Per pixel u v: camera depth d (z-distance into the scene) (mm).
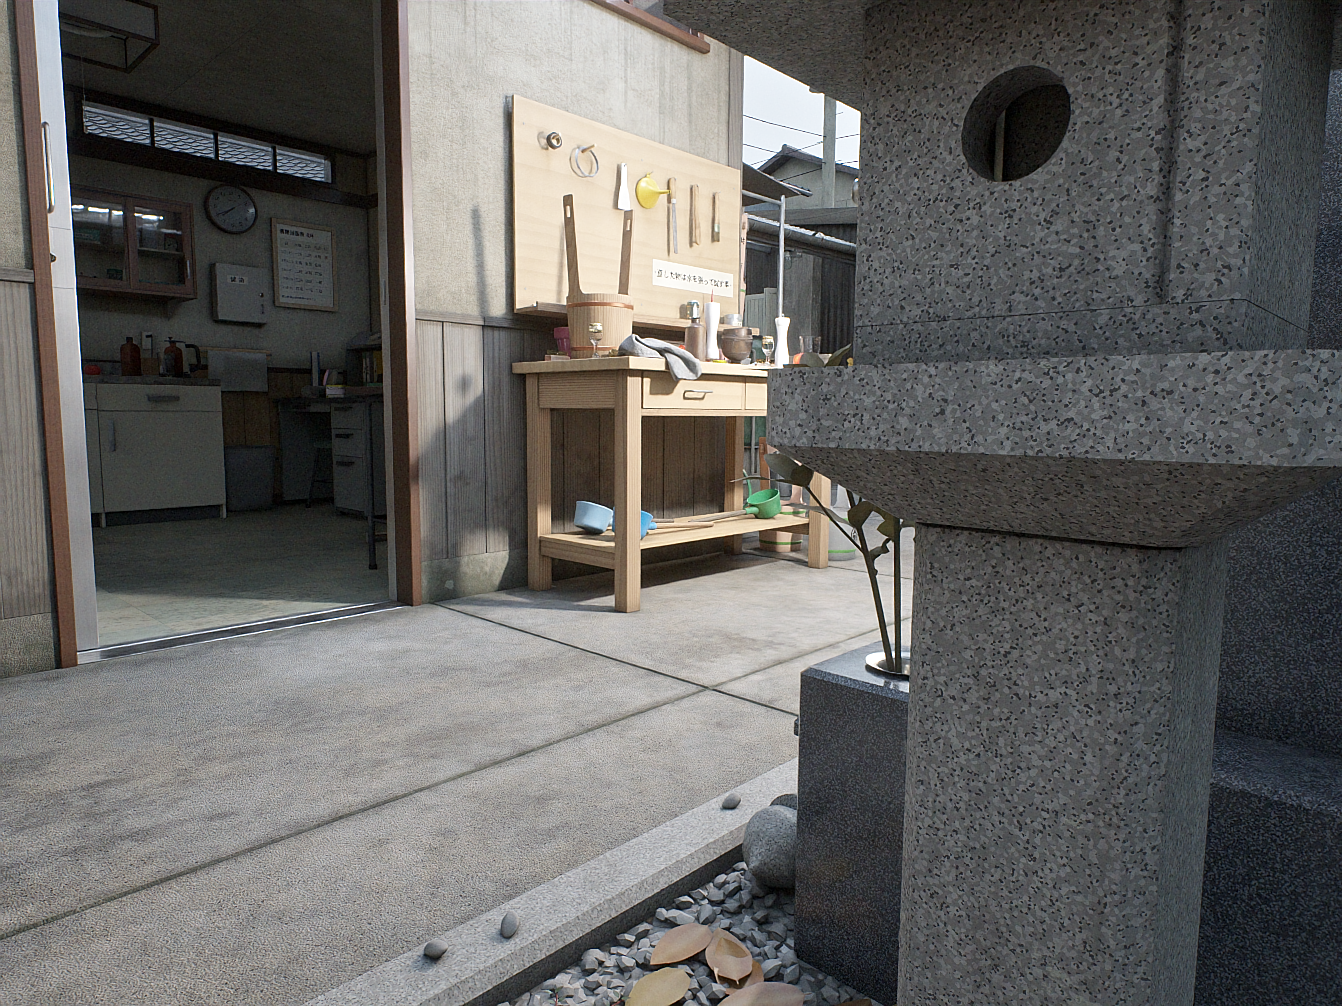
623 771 1487
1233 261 288
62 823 1285
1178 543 319
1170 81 298
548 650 2235
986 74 341
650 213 3310
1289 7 304
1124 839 345
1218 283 291
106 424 4398
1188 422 272
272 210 5438
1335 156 622
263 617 2562
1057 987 367
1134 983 352
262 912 1062
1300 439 254
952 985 402
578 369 2683
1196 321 297
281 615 2588
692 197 3476
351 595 2874
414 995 684
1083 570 348
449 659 2146
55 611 2033
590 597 2875
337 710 1777
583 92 3073
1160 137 300
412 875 1150
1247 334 295
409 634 2382
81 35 3476
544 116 2910
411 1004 673
